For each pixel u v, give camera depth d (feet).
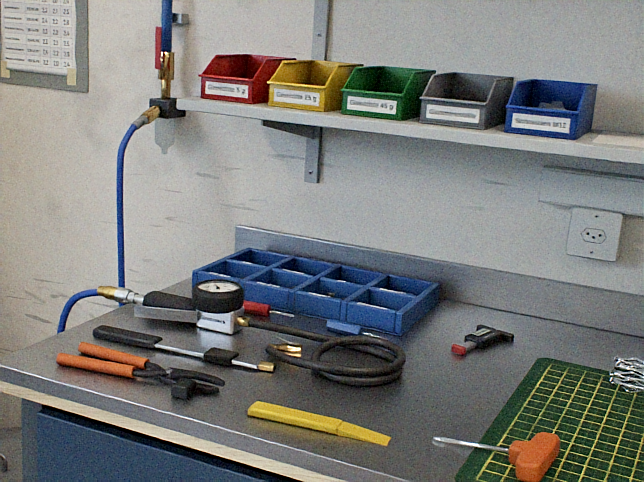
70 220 6.535
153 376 3.892
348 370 3.977
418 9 5.110
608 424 3.753
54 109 6.390
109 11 6.019
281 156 5.681
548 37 4.836
